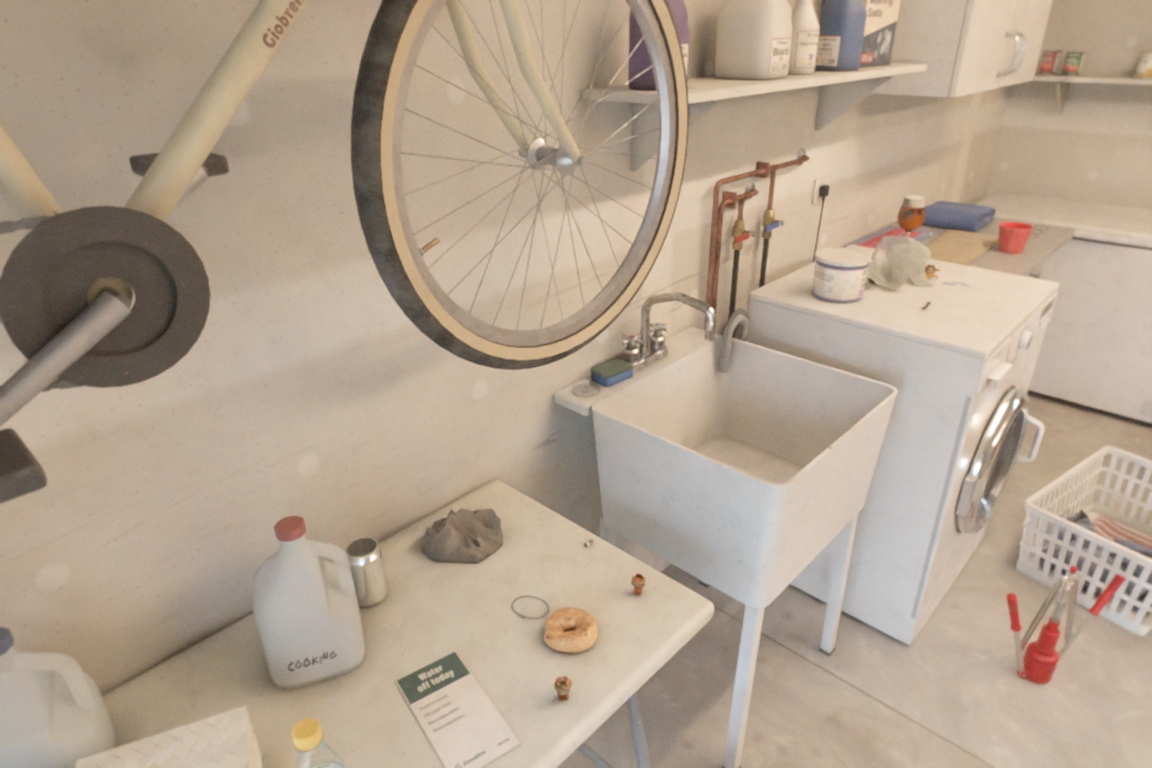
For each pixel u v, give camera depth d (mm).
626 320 1909
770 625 2252
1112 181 3594
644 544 1748
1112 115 3509
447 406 1535
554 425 1818
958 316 1937
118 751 945
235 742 954
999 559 2513
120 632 1162
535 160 1106
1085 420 3369
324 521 1390
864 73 1939
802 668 2101
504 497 1616
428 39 1251
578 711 1110
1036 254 2637
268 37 736
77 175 942
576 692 1142
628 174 1742
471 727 1085
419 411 1482
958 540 2211
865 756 1848
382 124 851
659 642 1232
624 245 1811
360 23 1155
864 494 1851
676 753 1862
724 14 1686
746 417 2089
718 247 2070
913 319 1922
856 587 2214
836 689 2034
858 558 2174
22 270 616
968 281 2193
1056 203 3570
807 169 2396
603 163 1666
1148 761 1825
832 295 2033
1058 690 2021
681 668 2107
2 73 858
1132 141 3490
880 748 1867
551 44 1452
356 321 1311
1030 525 2367
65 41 893
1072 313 3327
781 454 2042
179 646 1245
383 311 1347
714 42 1835
